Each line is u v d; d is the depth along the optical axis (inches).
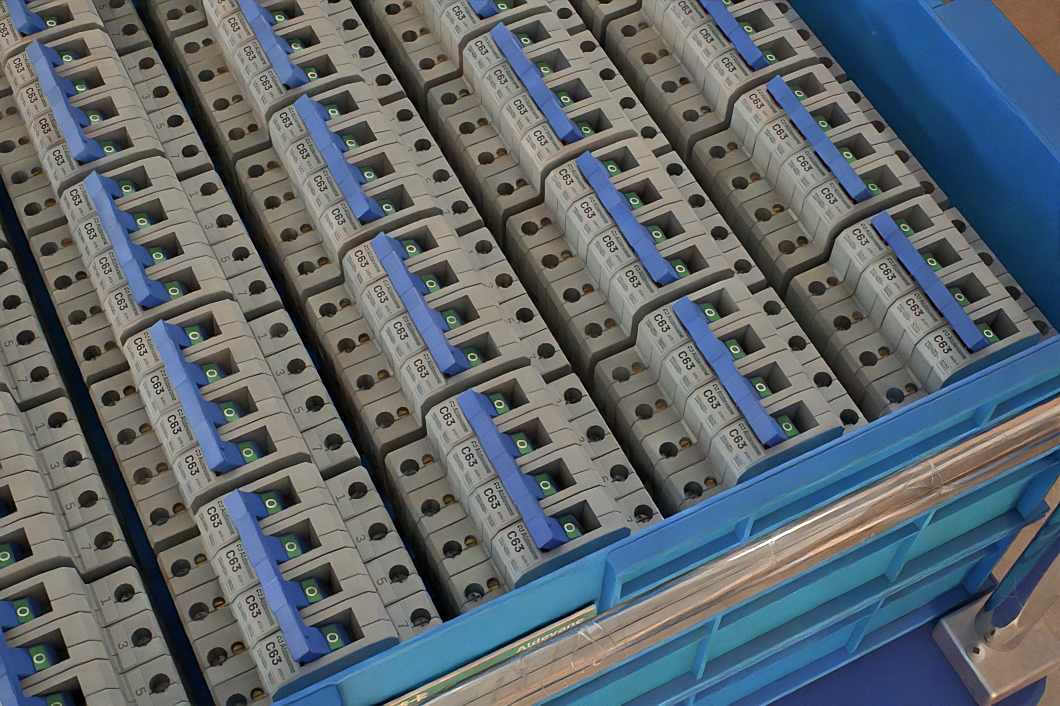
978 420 20.93
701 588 17.34
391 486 21.57
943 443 20.83
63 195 22.50
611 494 20.73
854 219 22.51
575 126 23.17
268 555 19.01
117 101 23.38
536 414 20.45
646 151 22.98
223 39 24.37
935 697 29.10
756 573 17.49
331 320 22.22
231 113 24.32
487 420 20.06
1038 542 25.42
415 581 20.03
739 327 21.23
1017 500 26.36
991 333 21.36
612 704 24.44
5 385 20.95
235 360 20.88
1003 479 24.58
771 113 23.34
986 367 21.41
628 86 24.70
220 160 25.49
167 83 24.65
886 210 22.35
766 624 25.00
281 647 18.66
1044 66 22.85
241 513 19.34
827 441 20.72
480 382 21.03
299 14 24.66
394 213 22.25
